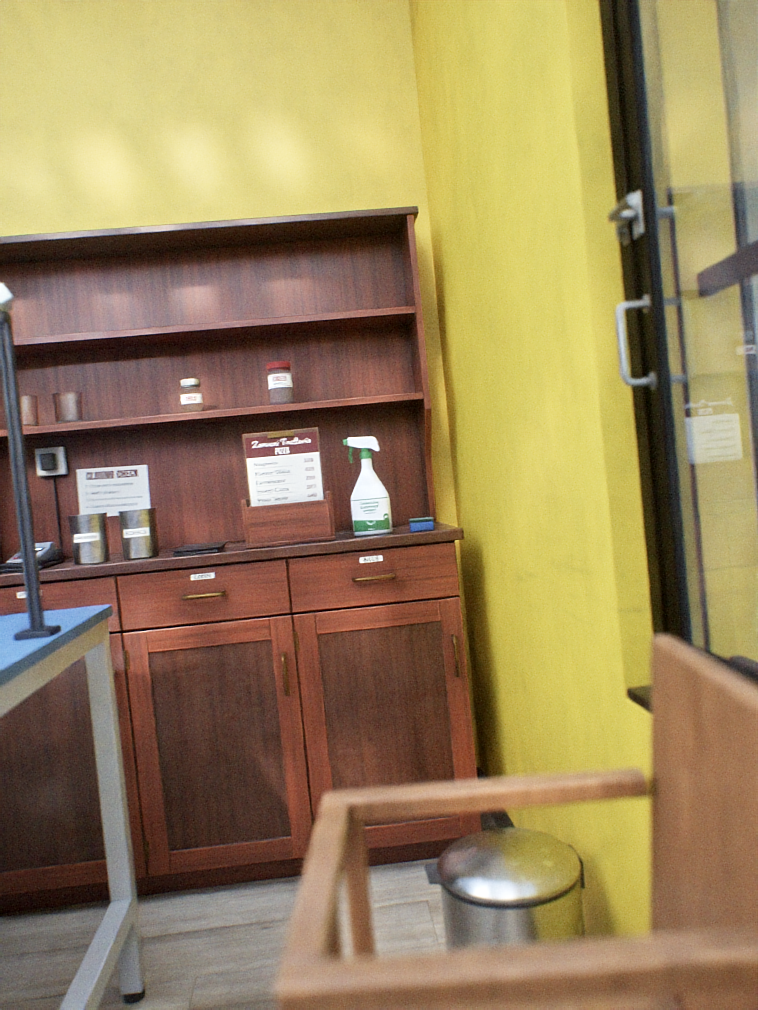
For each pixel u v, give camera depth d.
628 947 0.520
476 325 2.077
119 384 2.540
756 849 0.570
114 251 2.487
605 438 1.257
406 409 2.604
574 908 1.393
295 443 2.214
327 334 2.581
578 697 1.513
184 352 2.551
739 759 0.598
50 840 2.163
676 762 0.738
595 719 1.426
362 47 2.599
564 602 1.543
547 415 1.535
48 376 2.525
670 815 0.755
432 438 2.646
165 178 2.567
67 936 2.059
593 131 1.243
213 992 1.769
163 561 2.145
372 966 0.526
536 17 1.373
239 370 2.564
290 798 2.197
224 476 2.569
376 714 2.215
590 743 1.468
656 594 1.236
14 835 2.156
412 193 2.622
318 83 2.593
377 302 2.589
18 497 1.407
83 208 2.552
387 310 2.414
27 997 1.816
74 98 2.542
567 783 0.798
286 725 2.191
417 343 2.442
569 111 1.260
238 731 2.190
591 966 0.506
